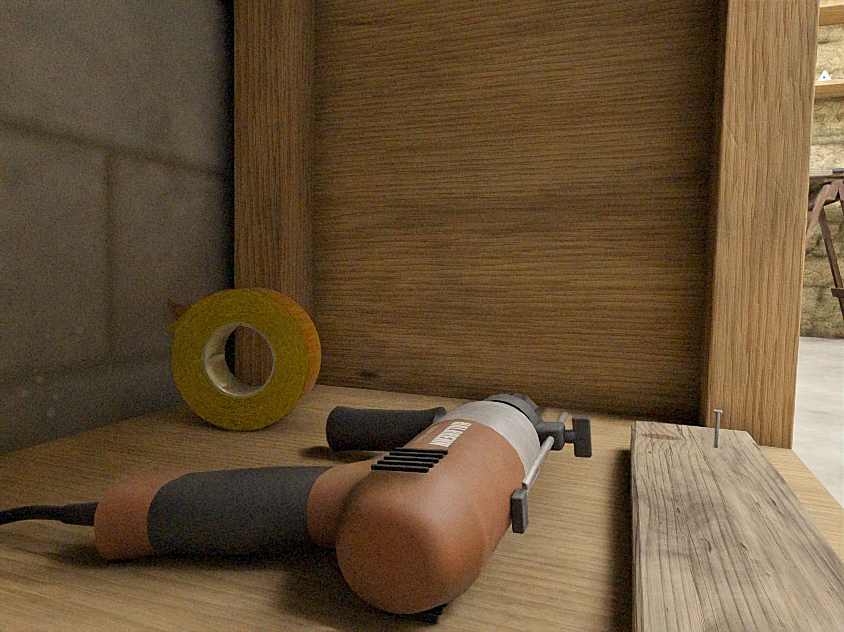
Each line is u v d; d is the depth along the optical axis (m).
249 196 0.690
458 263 0.677
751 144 0.506
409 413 0.437
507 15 0.642
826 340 2.917
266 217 0.683
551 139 0.632
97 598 0.261
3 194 0.472
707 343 0.538
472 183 0.666
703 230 0.585
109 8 0.557
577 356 0.636
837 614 0.213
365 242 0.717
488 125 0.656
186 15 0.649
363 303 0.723
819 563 0.252
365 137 0.709
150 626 0.241
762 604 0.219
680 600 0.220
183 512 0.280
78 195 0.535
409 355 0.705
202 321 0.527
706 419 0.531
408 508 0.231
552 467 0.448
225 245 0.727
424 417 0.428
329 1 0.716
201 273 0.689
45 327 0.510
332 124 0.724
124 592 0.266
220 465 0.438
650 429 0.466
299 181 0.704
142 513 0.282
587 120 0.618
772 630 0.203
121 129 0.575
